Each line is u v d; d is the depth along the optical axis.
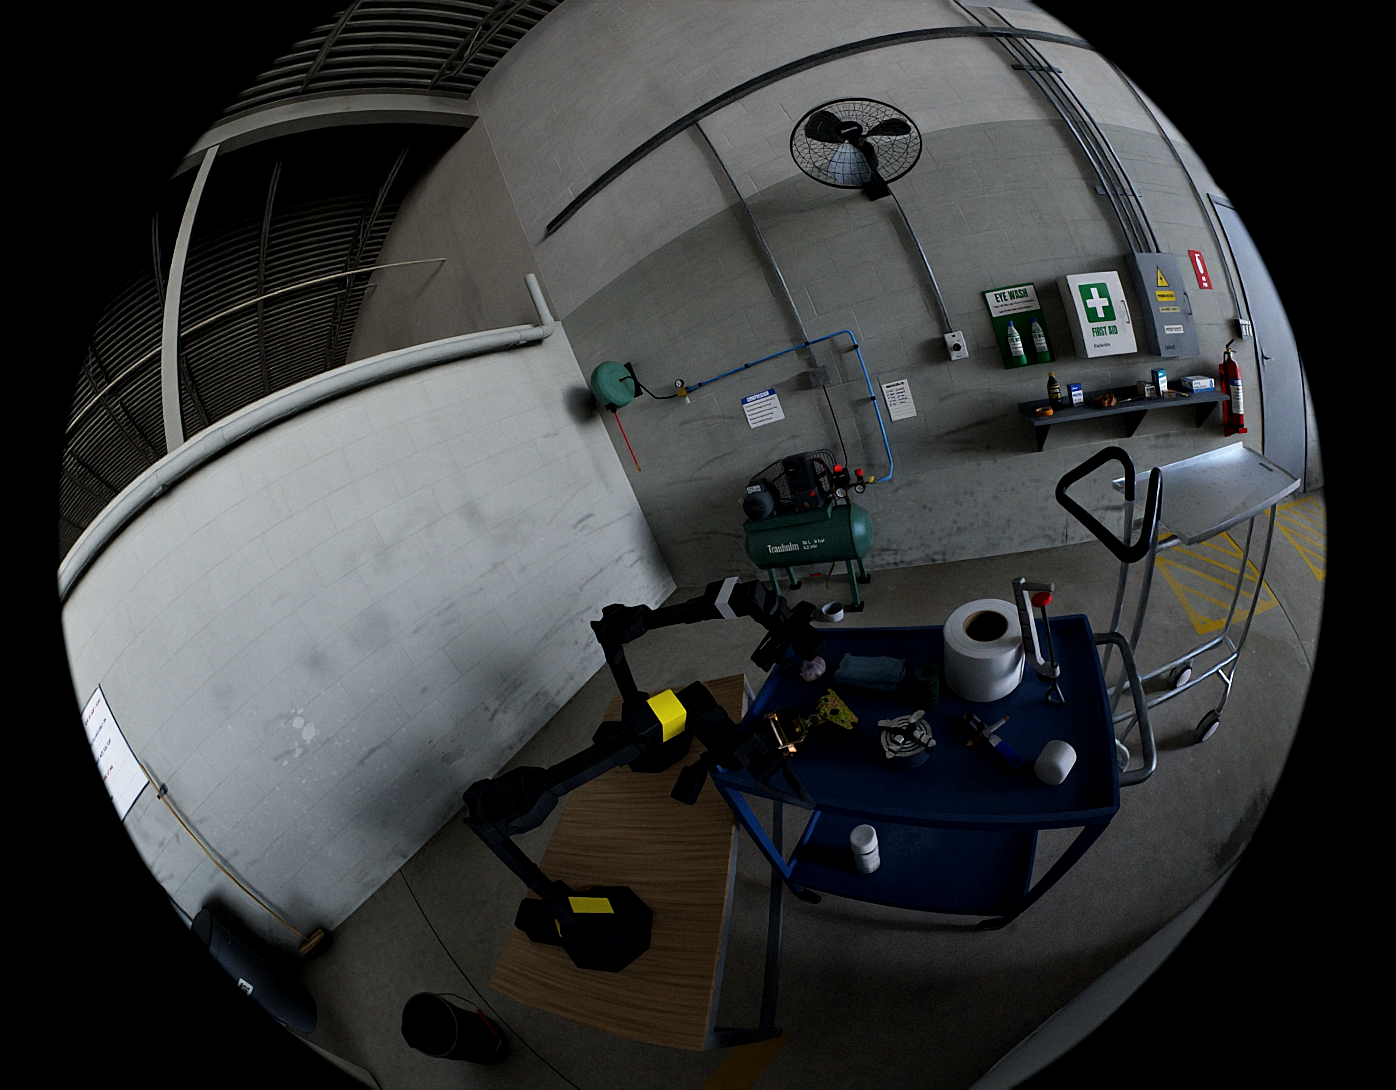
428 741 1.631
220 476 0.866
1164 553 1.035
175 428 0.594
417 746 1.572
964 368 1.612
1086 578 1.350
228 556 0.904
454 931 0.867
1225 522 0.225
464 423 2.077
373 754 1.360
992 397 1.593
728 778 0.575
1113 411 1.022
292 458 1.224
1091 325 0.984
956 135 0.907
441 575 1.887
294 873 0.682
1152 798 0.375
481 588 2.076
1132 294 0.788
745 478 2.629
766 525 2.283
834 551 2.069
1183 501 0.375
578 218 2.200
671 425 2.721
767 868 0.998
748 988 0.590
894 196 1.301
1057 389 1.253
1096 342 1.006
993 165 0.908
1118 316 0.853
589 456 2.869
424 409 1.864
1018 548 1.841
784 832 1.026
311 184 1.456
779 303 1.954
